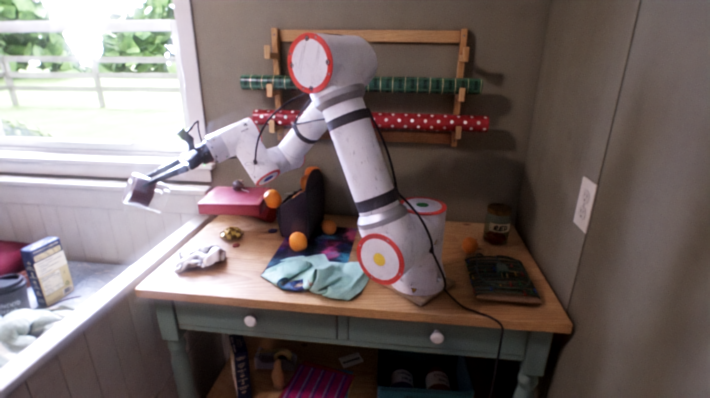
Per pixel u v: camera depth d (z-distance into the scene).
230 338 1.316
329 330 1.018
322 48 0.754
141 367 1.125
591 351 0.814
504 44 1.210
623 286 0.712
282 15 1.261
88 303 0.943
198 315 1.056
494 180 1.365
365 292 1.001
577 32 0.961
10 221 1.599
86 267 1.542
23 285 1.177
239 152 1.079
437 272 0.983
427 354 1.437
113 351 1.008
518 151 1.319
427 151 1.359
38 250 1.254
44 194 1.523
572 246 0.933
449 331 0.973
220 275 1.069
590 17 0.895
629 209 0.706
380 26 1.237
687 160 0.566
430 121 1.224
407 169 1.390
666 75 0.621
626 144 0.726
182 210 1.469
